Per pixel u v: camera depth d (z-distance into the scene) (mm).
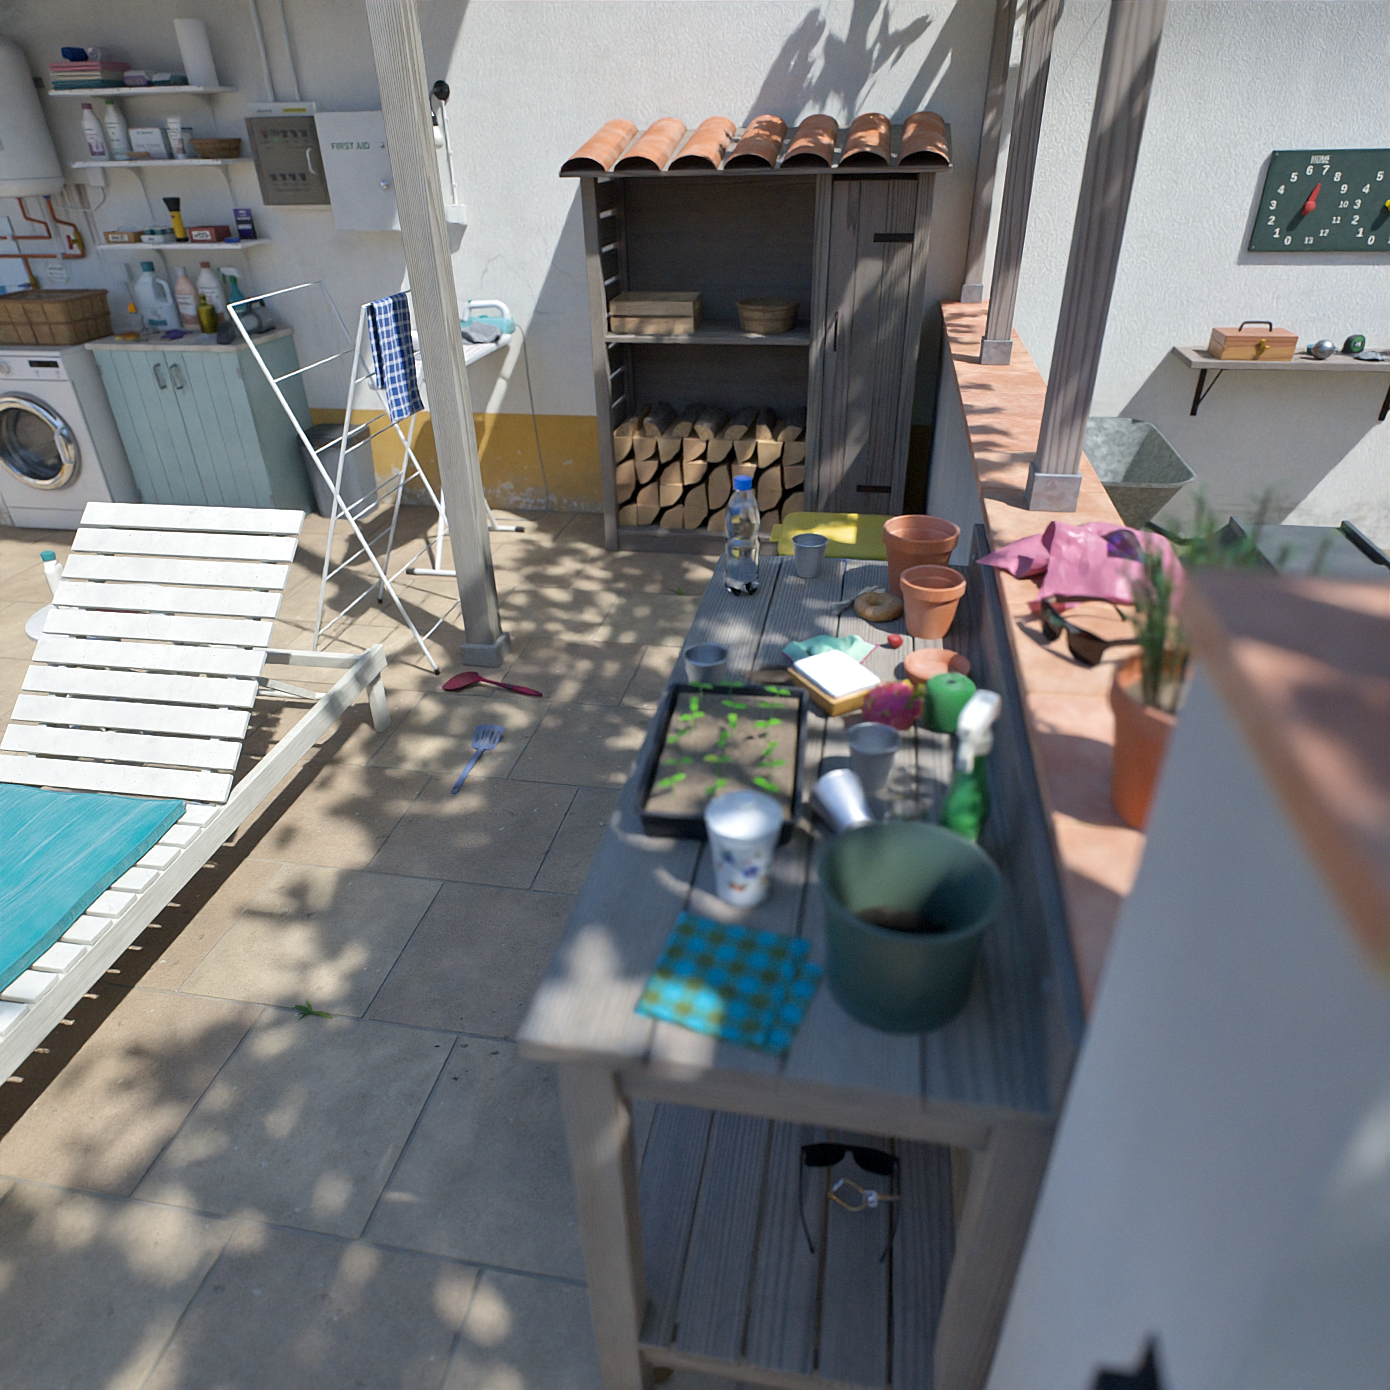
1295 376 3895
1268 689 443
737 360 4252
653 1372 1408
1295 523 4185
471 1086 1911
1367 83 3386
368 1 2445
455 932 2281
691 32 3674
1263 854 473
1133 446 3868
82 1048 2011
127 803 2166
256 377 4339
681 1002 977
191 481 4566
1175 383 3989
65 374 4237
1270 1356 458
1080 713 1183
